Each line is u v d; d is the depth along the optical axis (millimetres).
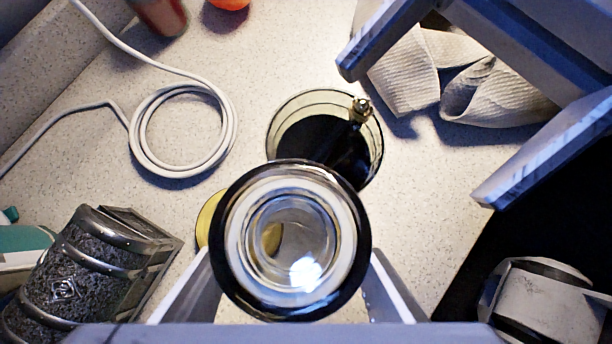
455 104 351
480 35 140
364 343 59
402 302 88
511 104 328
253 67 410
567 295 506
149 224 351
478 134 372
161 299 345
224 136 373
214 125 393
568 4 95
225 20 431
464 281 1002
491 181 119
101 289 263
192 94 405
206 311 101
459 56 326
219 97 379
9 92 362
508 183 107
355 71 131
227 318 337
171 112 401
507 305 578
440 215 351
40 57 367
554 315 508
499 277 736
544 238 1179
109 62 424
